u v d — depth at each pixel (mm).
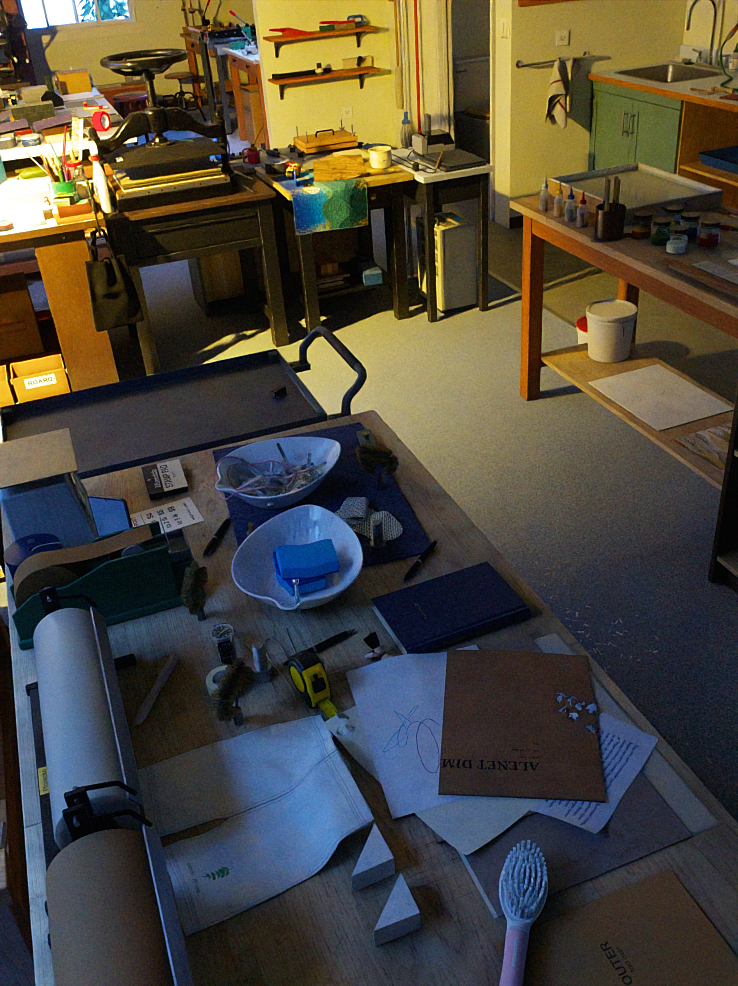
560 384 4175
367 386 4291
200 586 1515
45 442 1770
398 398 4166
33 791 1281
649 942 1036
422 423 3951
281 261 5068
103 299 4143
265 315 5137
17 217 4108
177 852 1162
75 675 1255
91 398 2474
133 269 4293
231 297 5183
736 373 4149
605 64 5856
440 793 1219
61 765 1131
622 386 3670
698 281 2790
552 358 3945
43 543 1656
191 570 1549
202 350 4780
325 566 1573
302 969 1040
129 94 7651
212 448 2075
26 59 8242
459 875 1126
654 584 2940
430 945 1053
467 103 7525
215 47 8865
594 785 1215
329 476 1930
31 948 1387
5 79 8500
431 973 1026
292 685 1422
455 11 7334
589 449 3675
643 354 3917
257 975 1037
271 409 2351
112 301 4160
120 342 4947
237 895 1121
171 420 2336
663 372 3750
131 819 1115
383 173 4550
